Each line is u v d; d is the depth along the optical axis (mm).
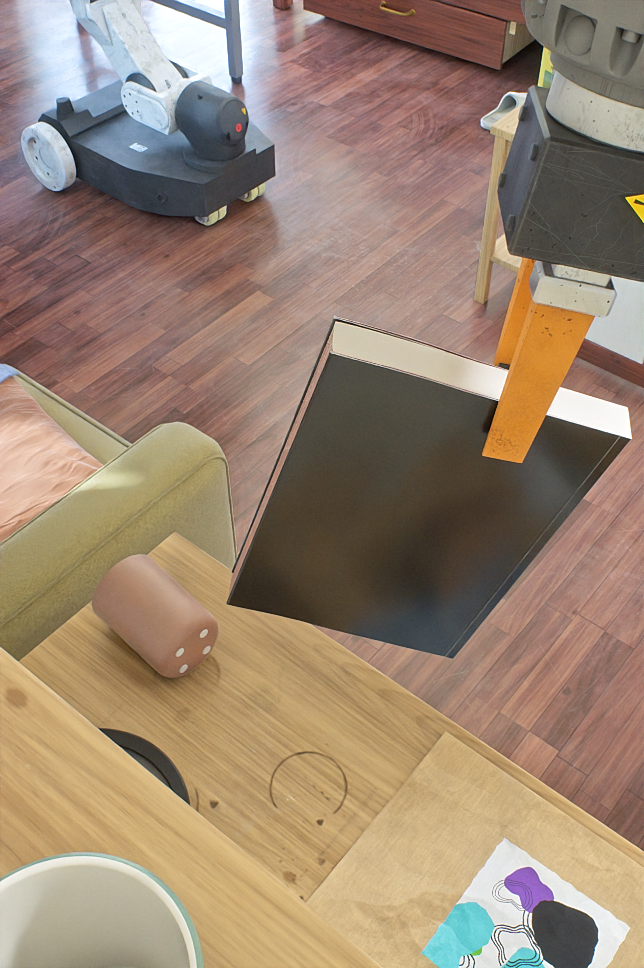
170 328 2683
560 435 457
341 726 927
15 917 316
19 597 1357
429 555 536
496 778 889
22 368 2576
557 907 814
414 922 806
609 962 785
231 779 892
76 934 344
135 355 2609
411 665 1978
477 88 3587
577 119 361
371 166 3233
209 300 2765
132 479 1493
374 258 2894
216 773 896
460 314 2720
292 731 924
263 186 3074
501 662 1982
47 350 2624
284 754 908
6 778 428
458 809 871
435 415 456
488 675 1962
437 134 3369
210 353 2614
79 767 431
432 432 464
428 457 477
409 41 3769
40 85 3612
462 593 560
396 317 2712
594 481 479
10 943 323
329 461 487
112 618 947
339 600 577
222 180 2899
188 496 1523
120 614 939
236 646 986
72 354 2613
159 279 2830
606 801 1787
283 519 524
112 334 2667
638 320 2411
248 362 2589
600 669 1970
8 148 3316
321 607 584
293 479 499
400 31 3767
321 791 884
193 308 2741
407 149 3304
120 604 940
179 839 410
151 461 1517
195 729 925
